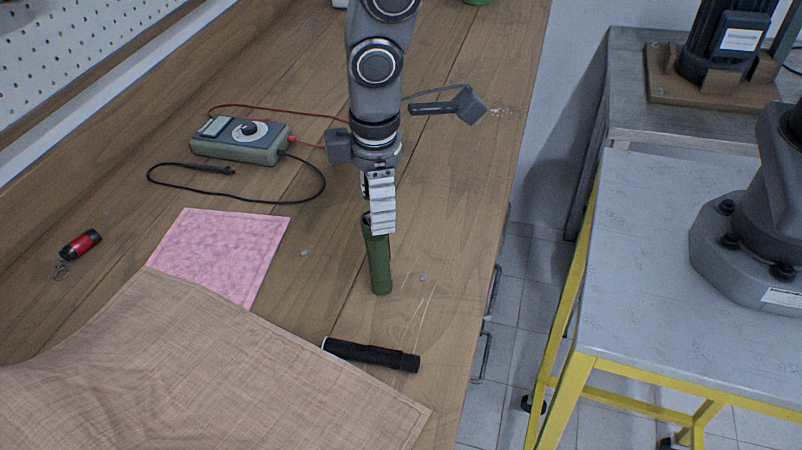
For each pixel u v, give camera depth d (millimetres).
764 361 517
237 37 1118
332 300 629
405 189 769
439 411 521
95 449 468
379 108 411
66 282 677
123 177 834
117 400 520
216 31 1046
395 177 791
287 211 750
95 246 723
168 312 611
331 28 1195
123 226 749
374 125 424
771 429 1347
